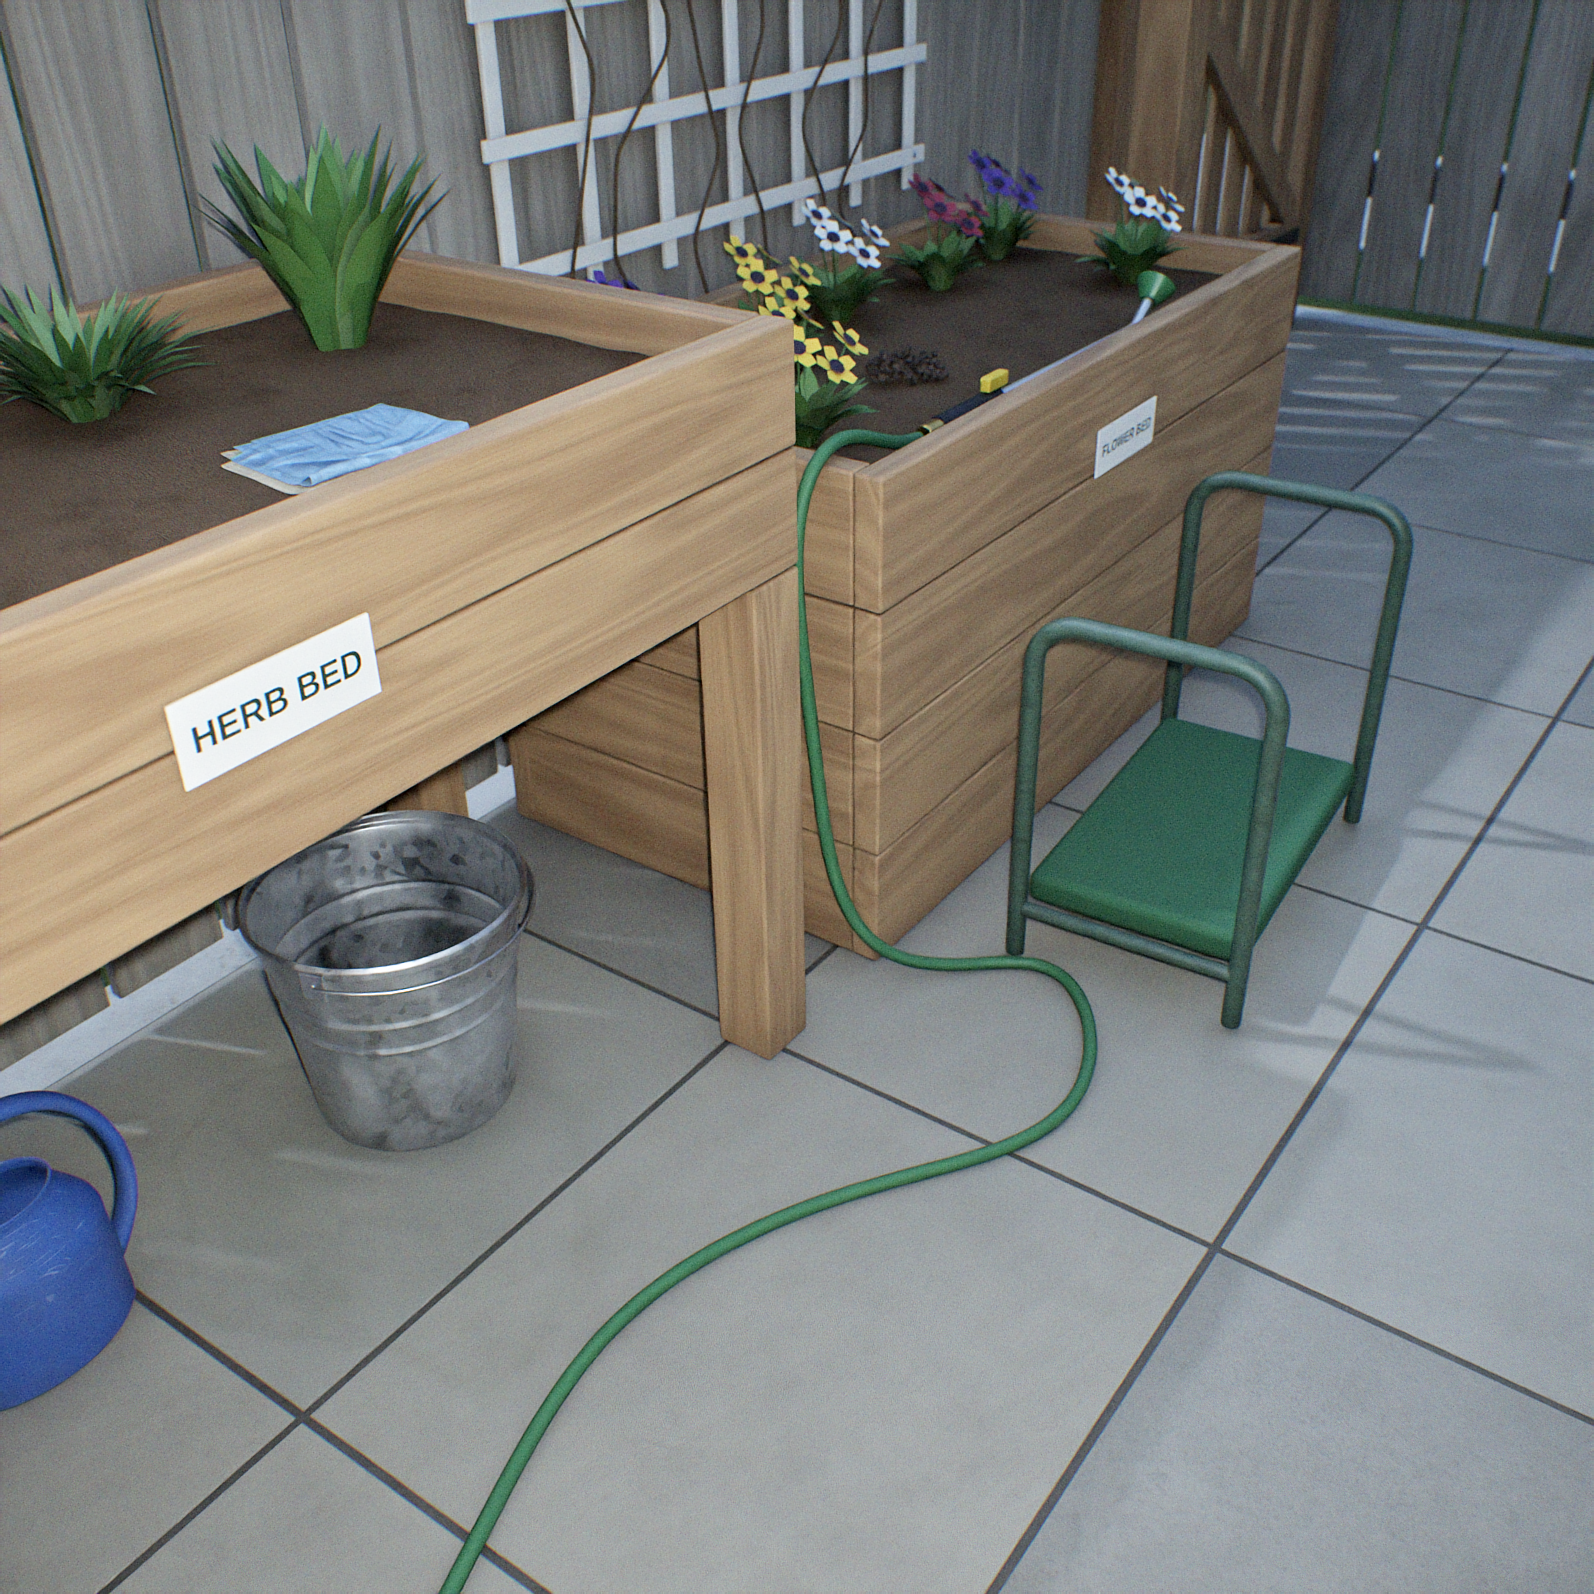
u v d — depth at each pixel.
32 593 1.047
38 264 1.475
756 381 1.377
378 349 1.499
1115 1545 1.272
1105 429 1.979
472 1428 1.372
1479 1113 1.677
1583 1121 1.665
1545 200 3.763
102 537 1.126
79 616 0.920
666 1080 1.739
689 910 2.003
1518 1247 1.524
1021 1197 1.587
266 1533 1.292
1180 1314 1.463
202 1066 1.770
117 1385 1.415
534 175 1.934
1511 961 1.892
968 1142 1.652
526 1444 1.341
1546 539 2.938
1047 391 1.829
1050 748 2.144
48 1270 1.369
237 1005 1.858
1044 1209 1.573
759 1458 1.343
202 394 1.393
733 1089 1.725
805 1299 1.484
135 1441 1.366
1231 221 3.663
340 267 1.429
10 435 1.308
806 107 2.264
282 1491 1.324
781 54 2.240
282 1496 1.320
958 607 1.807
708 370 1.320
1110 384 1.961
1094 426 1.959
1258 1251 1.524
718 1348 1.438
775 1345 1.440
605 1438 1.361
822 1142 1.656
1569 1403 1.377
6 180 1.429
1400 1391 1.389
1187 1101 1.699
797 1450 1.349
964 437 1.703
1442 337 4.009
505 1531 1.290
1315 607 2.710
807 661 1.692
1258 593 2.760
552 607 1.249
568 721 2.043
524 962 1.919
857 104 2.384
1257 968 1.888
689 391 1.308
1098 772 2.268
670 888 2.044
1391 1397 1.384
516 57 1.859
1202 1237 1.540
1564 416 3.500
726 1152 1.645
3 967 0.947
